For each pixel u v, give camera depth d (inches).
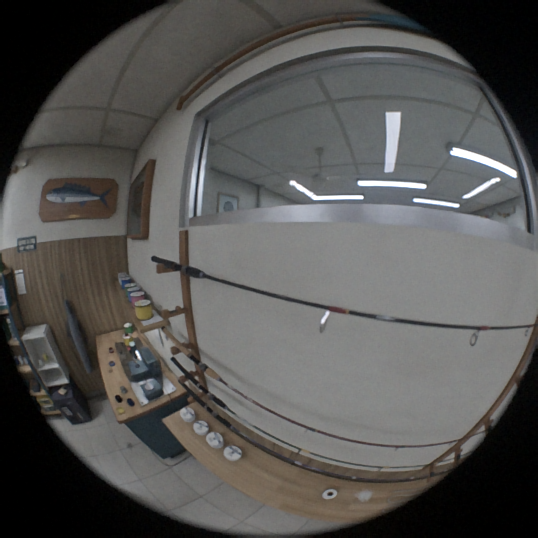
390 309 9.77
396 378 9.17
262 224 15.11
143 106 26.09
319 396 13.20
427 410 6.64
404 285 9.16
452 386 5.67
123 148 43.82
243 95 16.97
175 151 24.90
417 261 8.56
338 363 12.10
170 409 28.27
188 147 22.55
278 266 14.58
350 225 11.00
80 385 24.97
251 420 20.14
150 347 47.14
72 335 29.68
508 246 3.25
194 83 22.67
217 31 8.99
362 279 10.85
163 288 30.40
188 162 23.32
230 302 18.49
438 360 7.17
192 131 22.20
